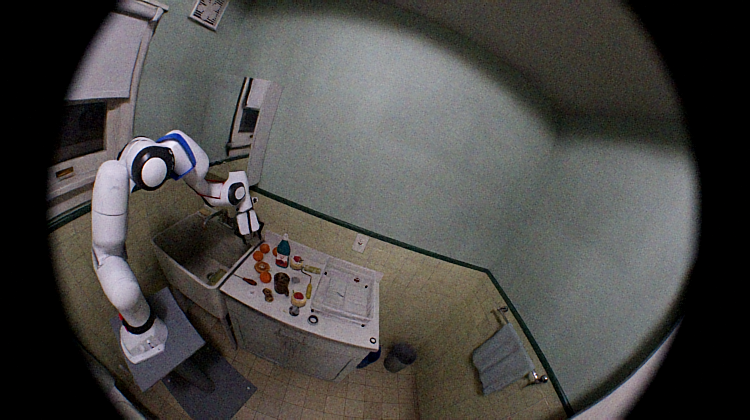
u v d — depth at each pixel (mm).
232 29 592
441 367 1079
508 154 886
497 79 741
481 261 1140
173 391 356
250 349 912
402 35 694
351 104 838
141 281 494
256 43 688
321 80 792
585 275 460
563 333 441
